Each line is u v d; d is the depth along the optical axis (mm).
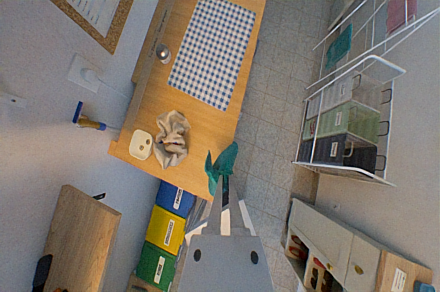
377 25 922
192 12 523
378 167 740
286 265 1226
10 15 202
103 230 336
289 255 1108
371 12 996
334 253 669
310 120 1189
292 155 1324
